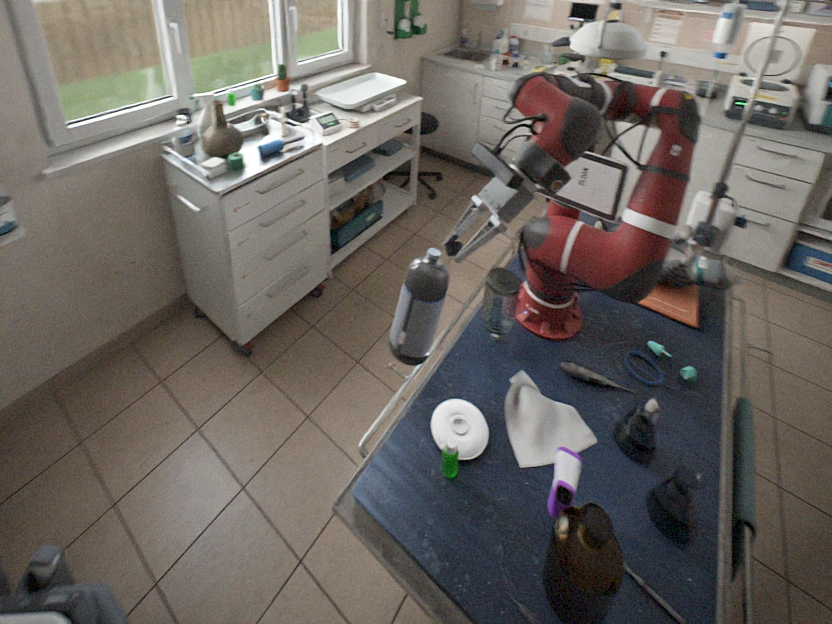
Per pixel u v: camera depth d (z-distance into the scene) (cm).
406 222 287.1
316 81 255.0
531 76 87.9
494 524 81.2
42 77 154.8
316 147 192.9
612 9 105.5
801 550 135.9
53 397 175.1
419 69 347.5
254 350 196.8
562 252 103.1
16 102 144.8
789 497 148.8
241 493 146.5
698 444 95.0
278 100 231.3
